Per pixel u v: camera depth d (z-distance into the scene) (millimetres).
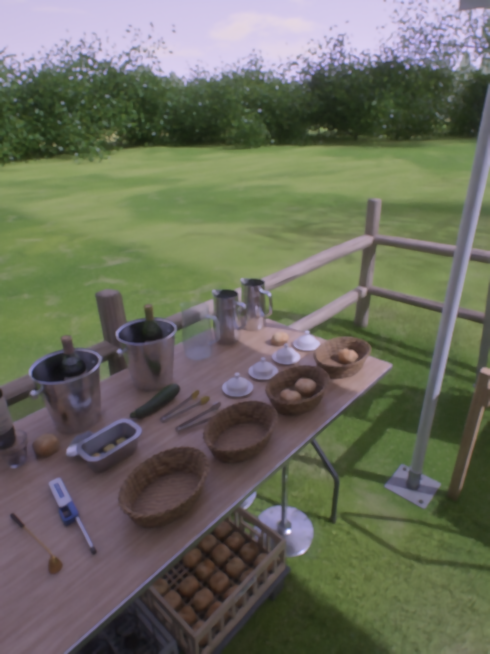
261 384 1575
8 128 14922
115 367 1867
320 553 1805
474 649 1477
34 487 1166
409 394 2776
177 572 1615
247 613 1491
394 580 1696
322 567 1750
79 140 15825
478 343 3335
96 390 1345
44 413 1450
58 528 1050
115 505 1107
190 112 20236
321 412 1425
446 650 1476
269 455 1254
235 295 1837
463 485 2109
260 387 1559
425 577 1704
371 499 2045
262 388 1553
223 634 1410
